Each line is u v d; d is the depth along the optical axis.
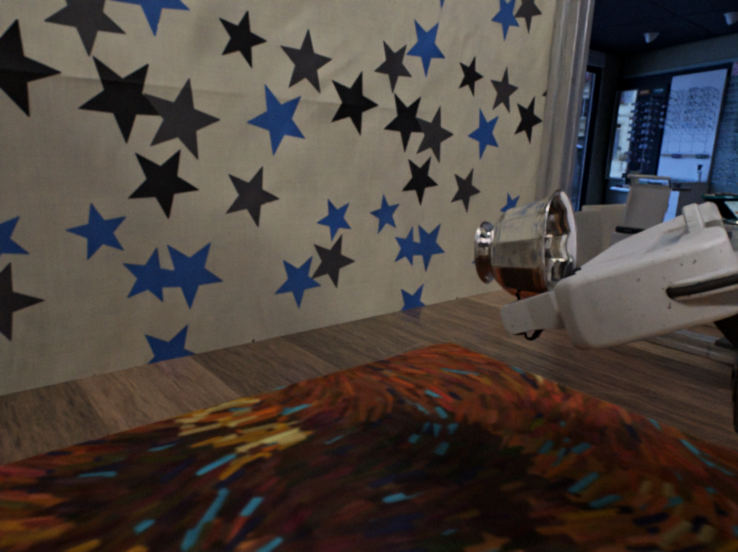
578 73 0.832
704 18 5.910
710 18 5.905
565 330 0.683
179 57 0.500
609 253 0.338
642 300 0.244
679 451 0.408
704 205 0.340
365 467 0.373
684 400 0.496
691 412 0.473
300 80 0.581
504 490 0.353
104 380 0.498
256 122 0.559
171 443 0.396
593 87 8.089
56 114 0.450
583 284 0.255
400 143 0.685
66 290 0.480
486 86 0.763
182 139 0.516
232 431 0.415
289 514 0.323
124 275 0.507
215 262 0.561
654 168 7.600
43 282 0.467
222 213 0.555
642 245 0.318
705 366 0.580
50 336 0.479
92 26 0.453
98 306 0.499
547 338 0.651
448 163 0.746
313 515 0.323
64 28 0.442
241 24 0.530
